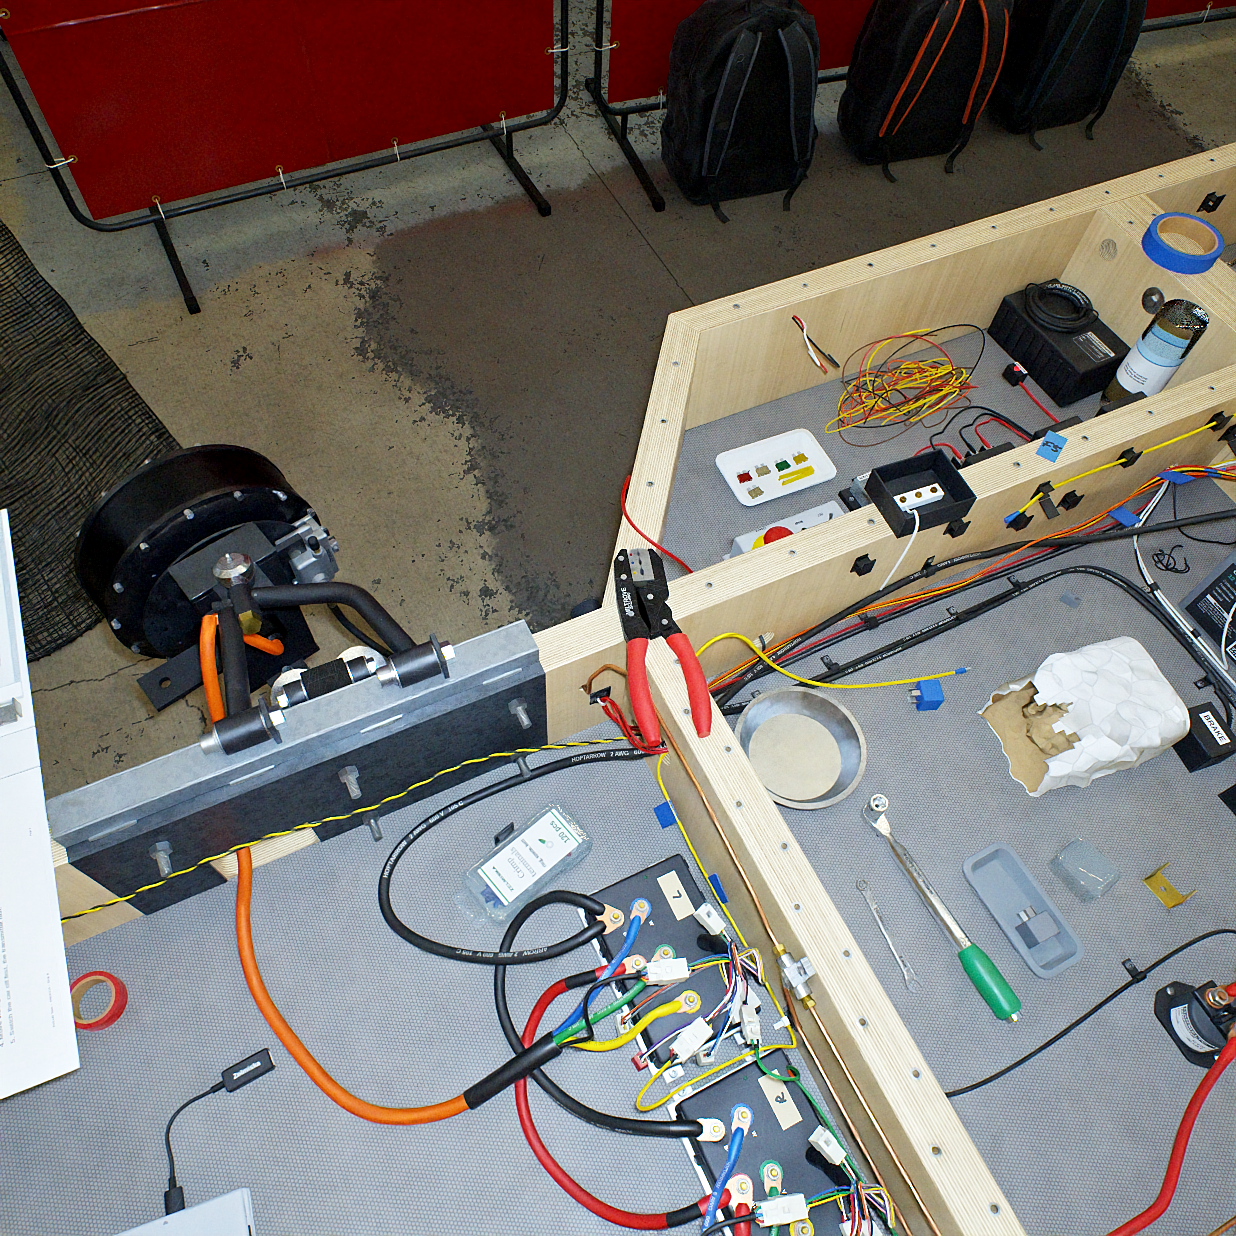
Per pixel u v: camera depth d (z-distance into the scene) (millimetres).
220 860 1007
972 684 1175
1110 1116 936
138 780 843
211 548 1056
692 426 1363
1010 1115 932
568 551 1948
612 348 2250
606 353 2241
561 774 1090
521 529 1971
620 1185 887
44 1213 854
